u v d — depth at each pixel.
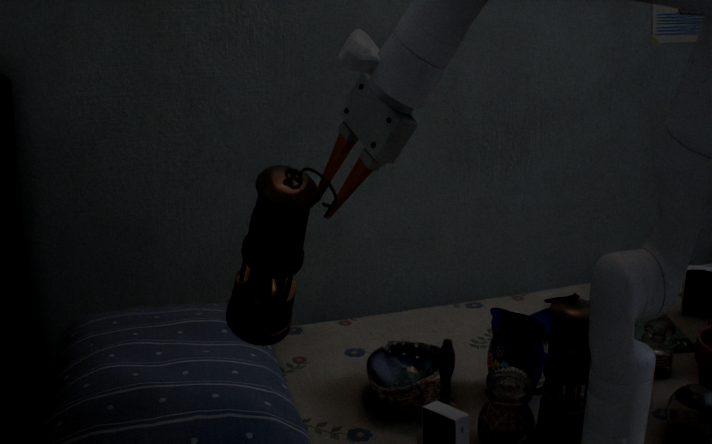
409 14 0.857
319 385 1.420
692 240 0.960
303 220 0.938
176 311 1.407
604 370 1.038
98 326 1.343
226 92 1.605
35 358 1.535
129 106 1.549
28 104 1.483
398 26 0.872
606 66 1.878
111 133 1.550
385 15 1.671
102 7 1.485
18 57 1.455
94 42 1.496
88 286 1.609
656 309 1.006
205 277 1.686
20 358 1.456
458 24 0.837
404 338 1.606
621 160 1.959
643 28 1.887
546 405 1.205
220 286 1.702
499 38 1.768
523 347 1.308
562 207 1.933
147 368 1.176
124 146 1.565
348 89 1.686
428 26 0.842
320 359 1.519
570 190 1.929
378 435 1.257
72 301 1.606
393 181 1.771
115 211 1.591
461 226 1.854
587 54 1.852
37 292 1.577
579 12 1.818
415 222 1.813
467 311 1.736
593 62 1.863
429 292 1.870
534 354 1.306
